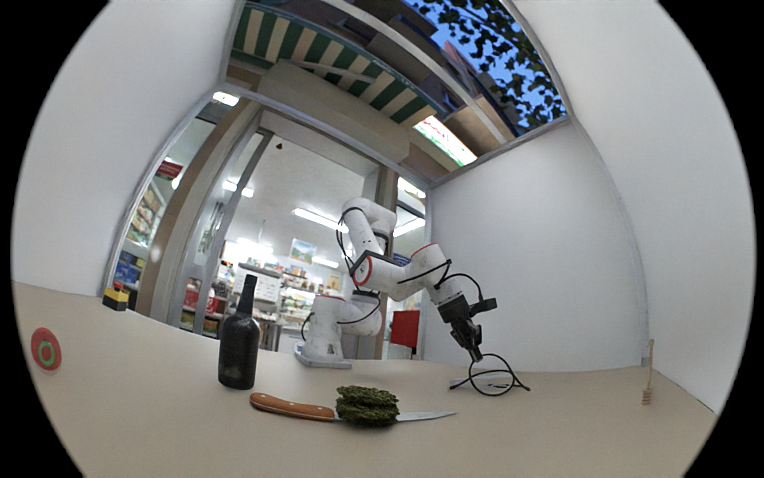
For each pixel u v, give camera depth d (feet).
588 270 1.691
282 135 4.662
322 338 2.066
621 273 1.325
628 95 0.396
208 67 1.446
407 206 6.316
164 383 0.485
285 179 10.105
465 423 0.805
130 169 1.014
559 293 1.939
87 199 0.478
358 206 2.520
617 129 0.791
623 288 1.270
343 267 25.124
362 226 2.128
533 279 2.276
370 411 0.756
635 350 0.946
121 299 0.929
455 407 1.056
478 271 3.018
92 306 0.530
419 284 1.754
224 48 1.428
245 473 0.271
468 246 3.301
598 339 1.374
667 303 0.523
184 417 0.367
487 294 2.781
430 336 3.374
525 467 0.347
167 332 1.199
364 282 1.612
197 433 0.331
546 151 2.400
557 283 1.993
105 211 0.780
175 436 0.253
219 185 3.279
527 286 2.321
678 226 0.351
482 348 2.564
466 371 2.294
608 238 1.528
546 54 1.279
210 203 3.111
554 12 0.446
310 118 2.971
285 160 8.717
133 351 0.532
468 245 3.306
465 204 3.581
